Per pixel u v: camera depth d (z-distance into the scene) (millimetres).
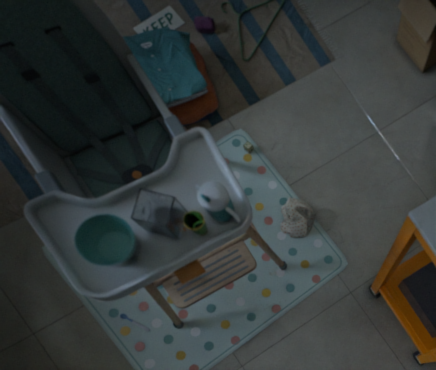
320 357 1679
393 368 1706
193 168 961
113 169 1124
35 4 845
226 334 1648
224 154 1767
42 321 1583
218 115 1790
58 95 991
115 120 1109
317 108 1854
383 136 1870
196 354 1623
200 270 970
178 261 905
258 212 1744
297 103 1847
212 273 1362
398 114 1896
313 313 1704
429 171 1869
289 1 1914
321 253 1747
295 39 1888
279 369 1652
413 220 915
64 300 1604
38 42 893
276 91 1842
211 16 1857
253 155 1782
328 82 1880
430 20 1691
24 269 1606
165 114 998
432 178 1865
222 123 1791
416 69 1943
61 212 912
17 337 1566
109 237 899
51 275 1613
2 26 847
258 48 1861
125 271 907
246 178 1762
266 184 1768
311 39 1898
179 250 927
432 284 1444
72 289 1611
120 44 989
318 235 1758
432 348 1511
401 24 1861
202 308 1654
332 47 1910
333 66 1896
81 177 1119
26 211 887
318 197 1788
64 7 870
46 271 1613
